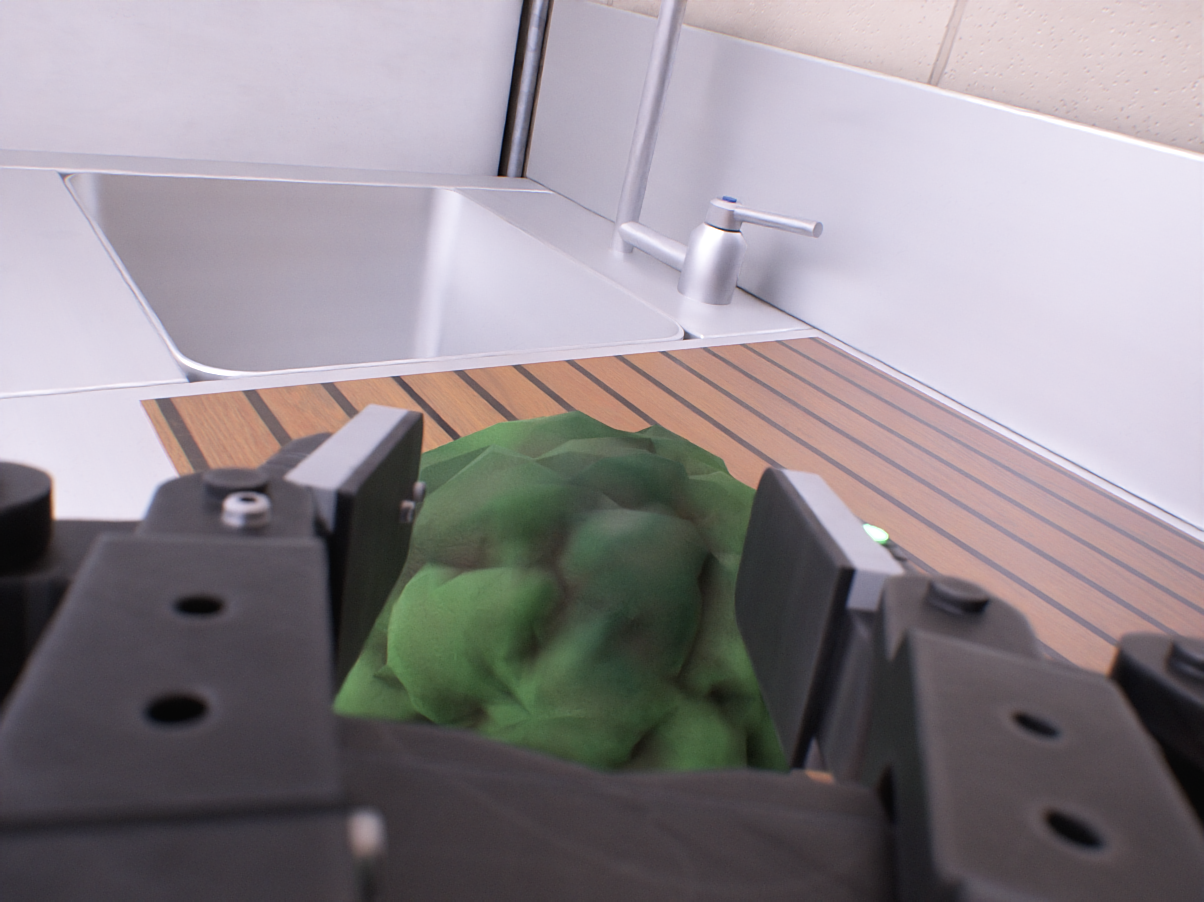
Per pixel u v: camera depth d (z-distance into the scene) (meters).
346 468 0.085
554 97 0.970
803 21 0.725
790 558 0.098
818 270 0.720
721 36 0.769
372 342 0.948
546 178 1.002
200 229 0.786
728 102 0.773
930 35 0.640
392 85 0.952
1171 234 0.516
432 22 0.944
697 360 0.601
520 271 0.831
